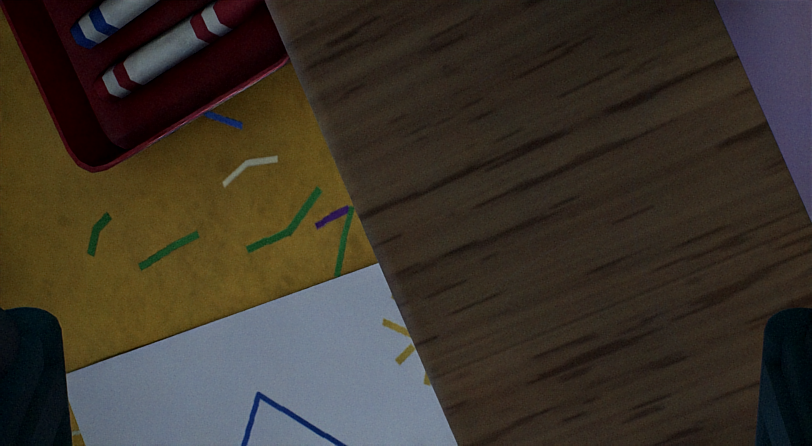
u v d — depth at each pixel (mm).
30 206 840
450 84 264
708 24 245
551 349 264
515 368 267
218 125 784
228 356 801
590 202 257
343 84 273
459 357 271
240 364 799
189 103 785
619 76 252
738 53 243
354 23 270
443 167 267
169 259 808
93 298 832
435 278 271
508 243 264
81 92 805
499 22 259
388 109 270
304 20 274
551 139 258
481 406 271
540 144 259
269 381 794
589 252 259
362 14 269
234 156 783
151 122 796
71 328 841
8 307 857
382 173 272
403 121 269
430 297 272
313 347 780
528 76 258
